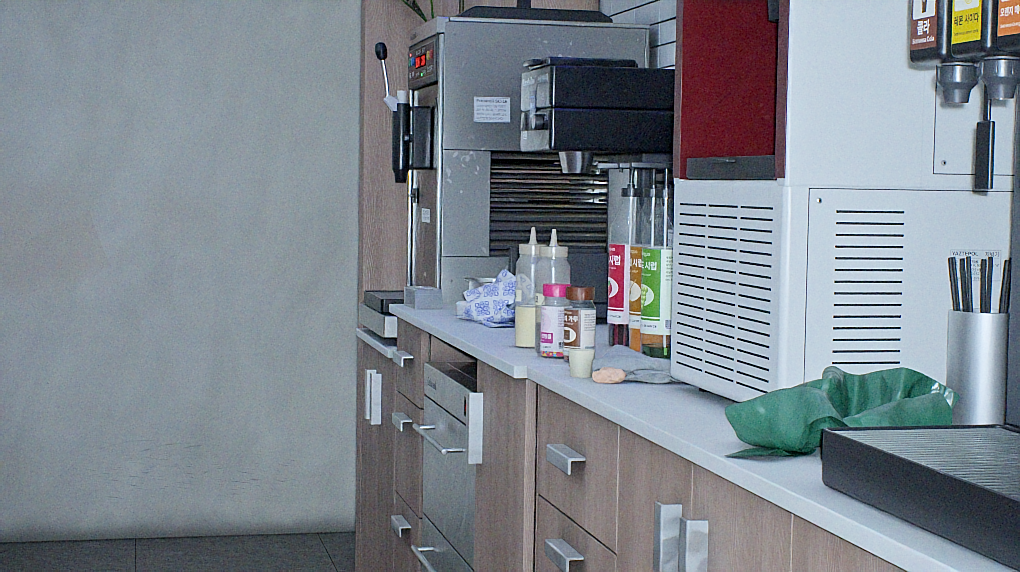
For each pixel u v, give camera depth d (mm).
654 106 3451
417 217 4382
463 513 3176
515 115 4061
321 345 5576
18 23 5296
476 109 4038
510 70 4051
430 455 3528
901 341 2008
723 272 2166
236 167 5477
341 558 5232
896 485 1452
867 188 1986
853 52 1971
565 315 2705
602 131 3430
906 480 1433
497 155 4062
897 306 2004
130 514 5470
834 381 1889
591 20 4163
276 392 5552
